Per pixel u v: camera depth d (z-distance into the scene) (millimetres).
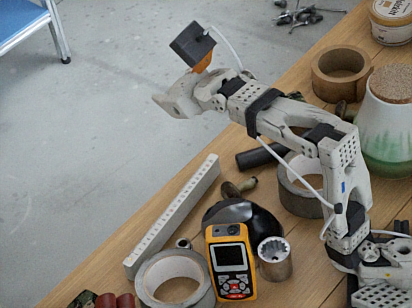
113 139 2519
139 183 2383
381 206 1219
